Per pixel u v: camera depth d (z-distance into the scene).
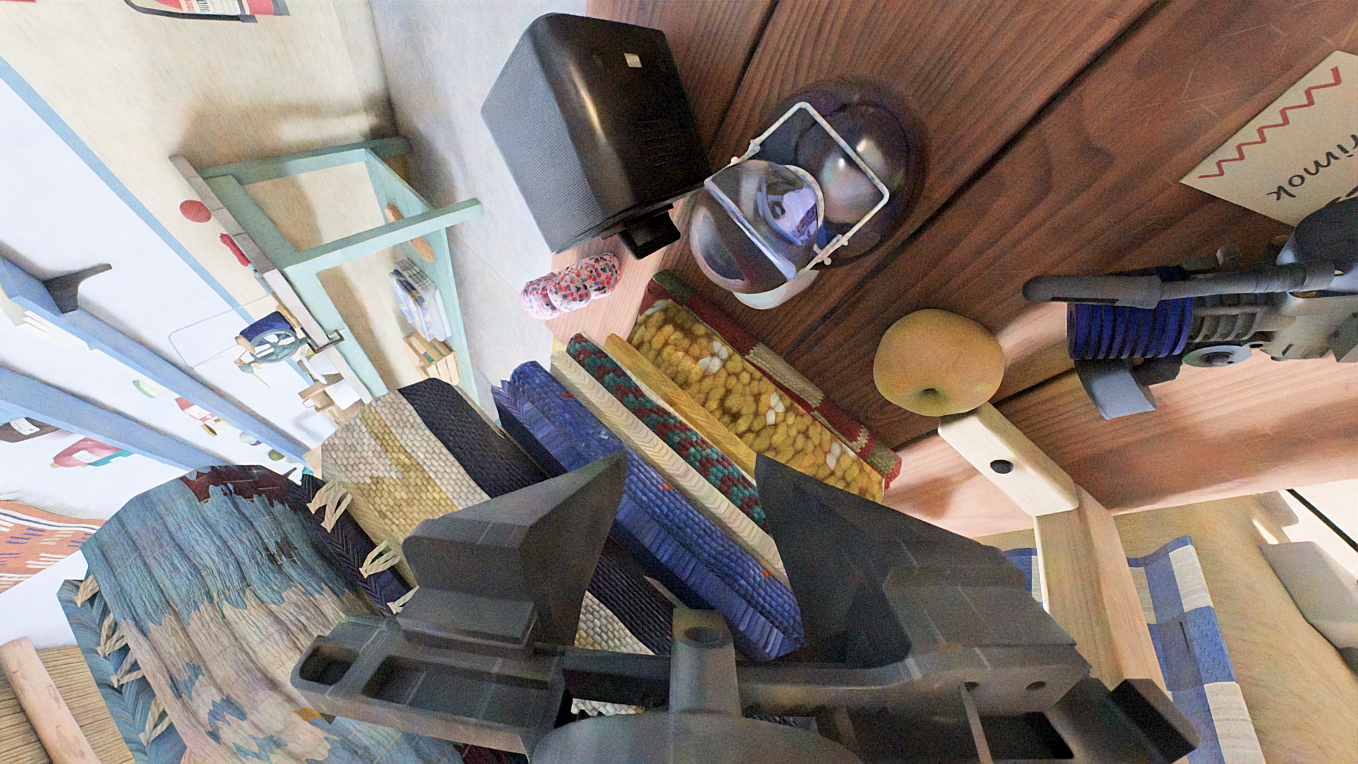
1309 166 0.102
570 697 0.065
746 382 0.242
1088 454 0.199
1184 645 0.187
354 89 1.180
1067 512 0.202
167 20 0.763
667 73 0.201
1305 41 0.091
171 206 0.994
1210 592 0.234
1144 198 0.132
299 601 0.115
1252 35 0.096
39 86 0.680
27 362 0.933
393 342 2.238
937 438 0.260
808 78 0.182
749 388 0.239
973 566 0.056
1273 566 0.263
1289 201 0.108
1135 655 0.142
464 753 0.113
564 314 0.487
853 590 0.069
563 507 0.083
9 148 0.698
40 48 0.652
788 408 0.242
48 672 1.461
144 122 0.842
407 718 0.057
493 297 1.759
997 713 0.056
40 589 1.342
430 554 0.066
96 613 0.108
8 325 0.859
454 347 2.037
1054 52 0.125
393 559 0.135
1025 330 0.187
